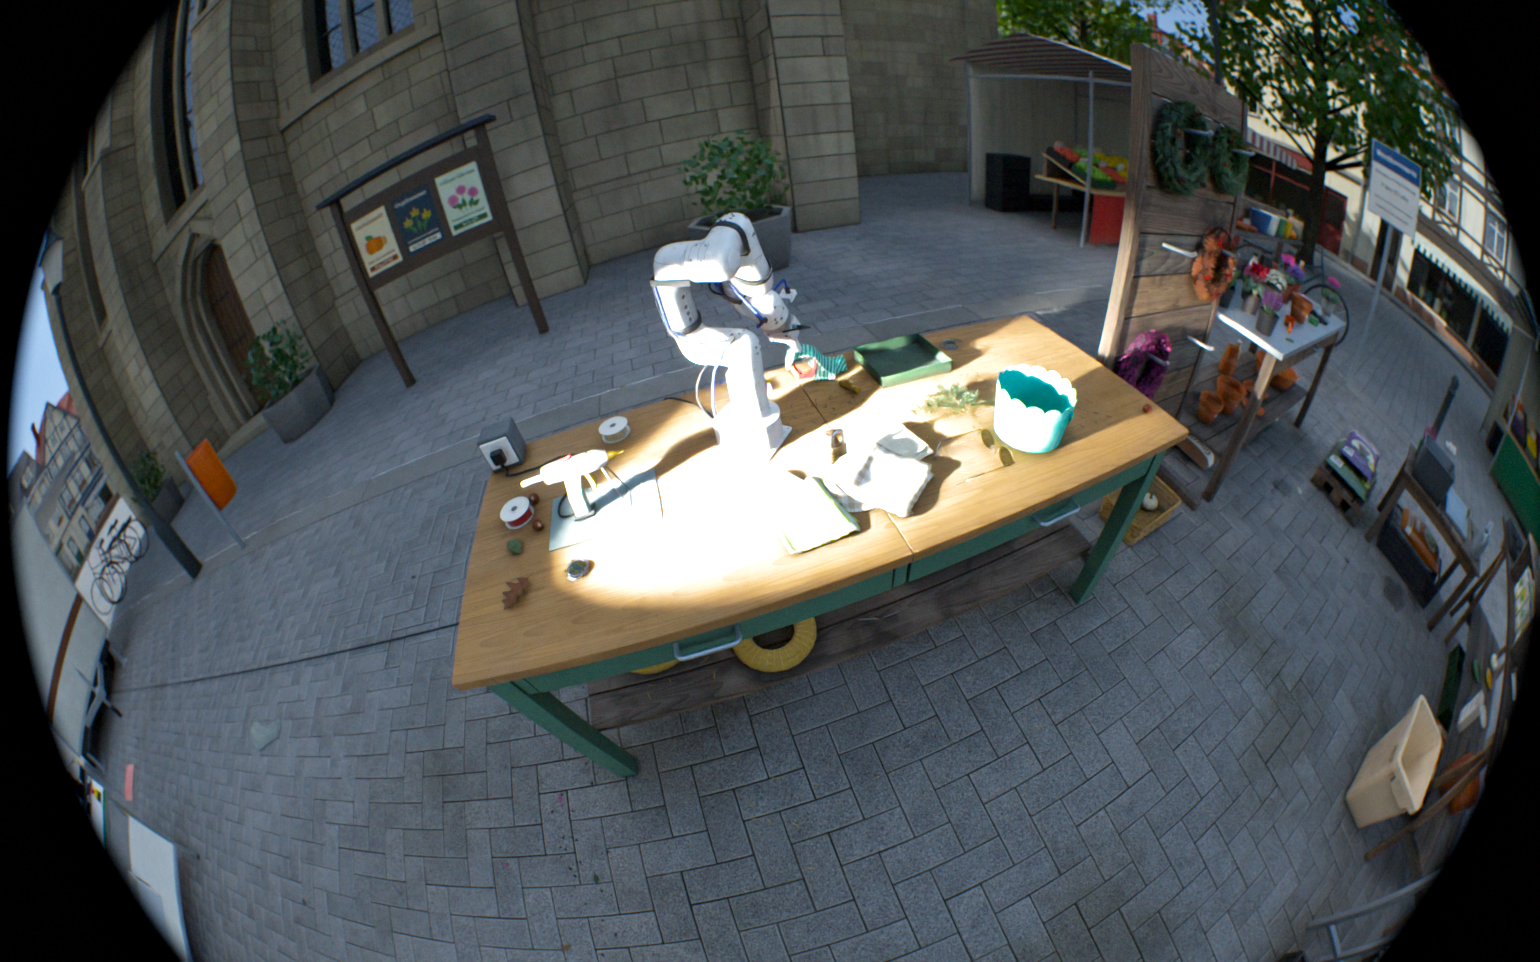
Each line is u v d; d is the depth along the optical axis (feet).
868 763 4.030
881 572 2.719
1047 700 4.143
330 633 5.592
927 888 2.995
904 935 2.681
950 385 3.710
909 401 3.828
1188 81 2.244
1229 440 5.312
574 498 3.116
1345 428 5.965
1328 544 4.238
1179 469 6.170
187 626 5.441
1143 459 3.062
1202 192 3.116
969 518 2.833
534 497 3.409
